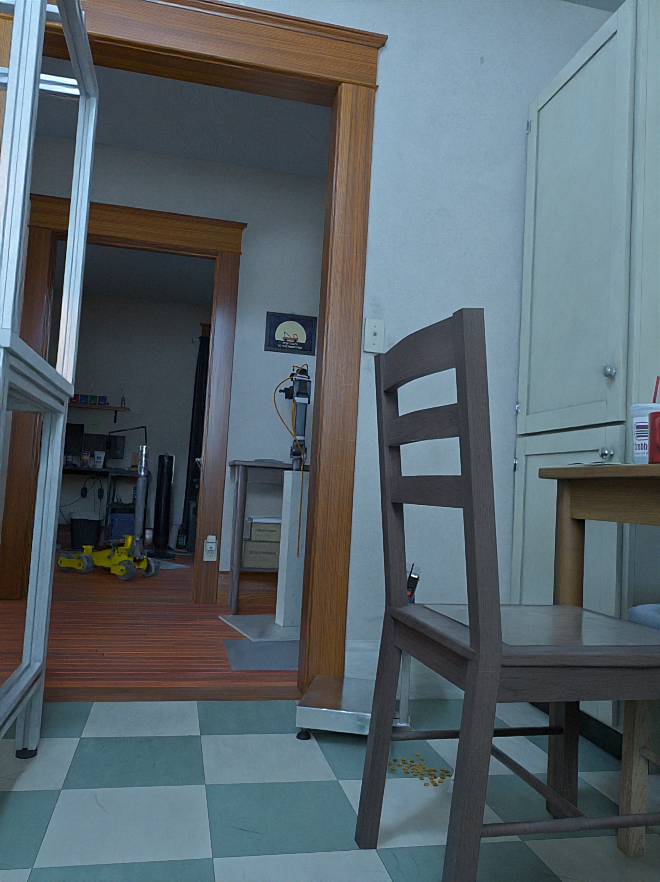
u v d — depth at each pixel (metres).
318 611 2.198
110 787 1.484
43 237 3.726
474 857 0.950
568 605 1.460
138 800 1.431
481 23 2.467
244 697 2.155
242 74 2.299
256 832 1.327
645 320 1.802
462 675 1.036
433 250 2.376
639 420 1.557
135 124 3.609
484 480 0.985
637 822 1.023
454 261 2.391
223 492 3.856
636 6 1.880
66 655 2.551
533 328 2.290
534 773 1.696
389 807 1.466
